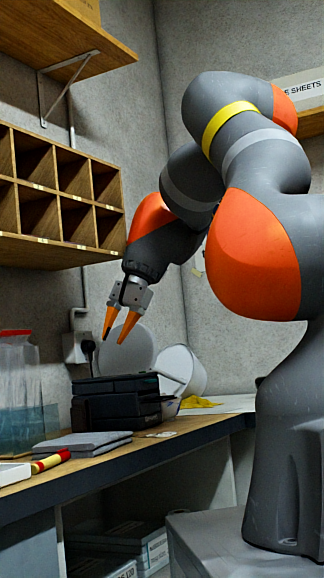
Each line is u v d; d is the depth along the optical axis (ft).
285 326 7.130
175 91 7.872
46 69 5.671
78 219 4.858
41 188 4.270
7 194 4.060
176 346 6.579
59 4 4.699
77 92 6.252
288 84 6.543
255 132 3.333
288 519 2.603
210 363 7.528
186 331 7.676
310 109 6.346
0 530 2.771
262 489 2.696
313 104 6.424
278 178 3.062
